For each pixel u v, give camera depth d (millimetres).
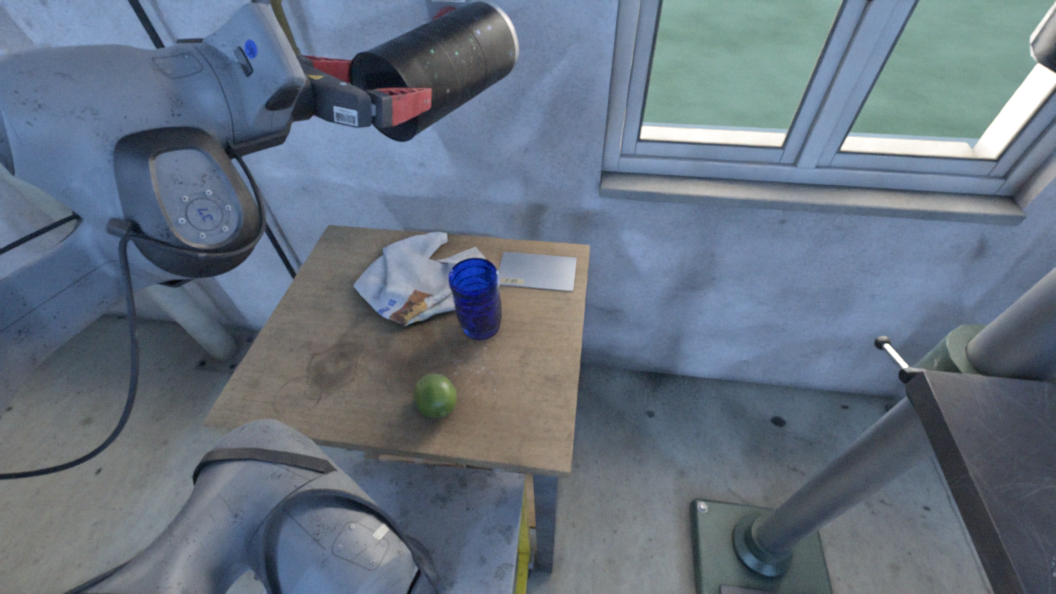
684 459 1498
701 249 1247
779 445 1522
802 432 1548
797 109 1000
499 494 808
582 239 1278
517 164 1128
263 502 430
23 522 1417
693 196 1098
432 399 701
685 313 1446
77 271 395
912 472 1457
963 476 471
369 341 841
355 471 839
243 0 931
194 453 1547
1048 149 977
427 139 1111
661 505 1410
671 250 1264
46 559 1350
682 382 1679
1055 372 545
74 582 1311
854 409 1597
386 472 837
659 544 1341
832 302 1326
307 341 844
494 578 726
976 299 1246
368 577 399
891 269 1210
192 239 351
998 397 515
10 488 1485
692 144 1091
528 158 1111
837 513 941
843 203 1062
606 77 946
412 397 766
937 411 512
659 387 1668
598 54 915
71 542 1378
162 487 1476
